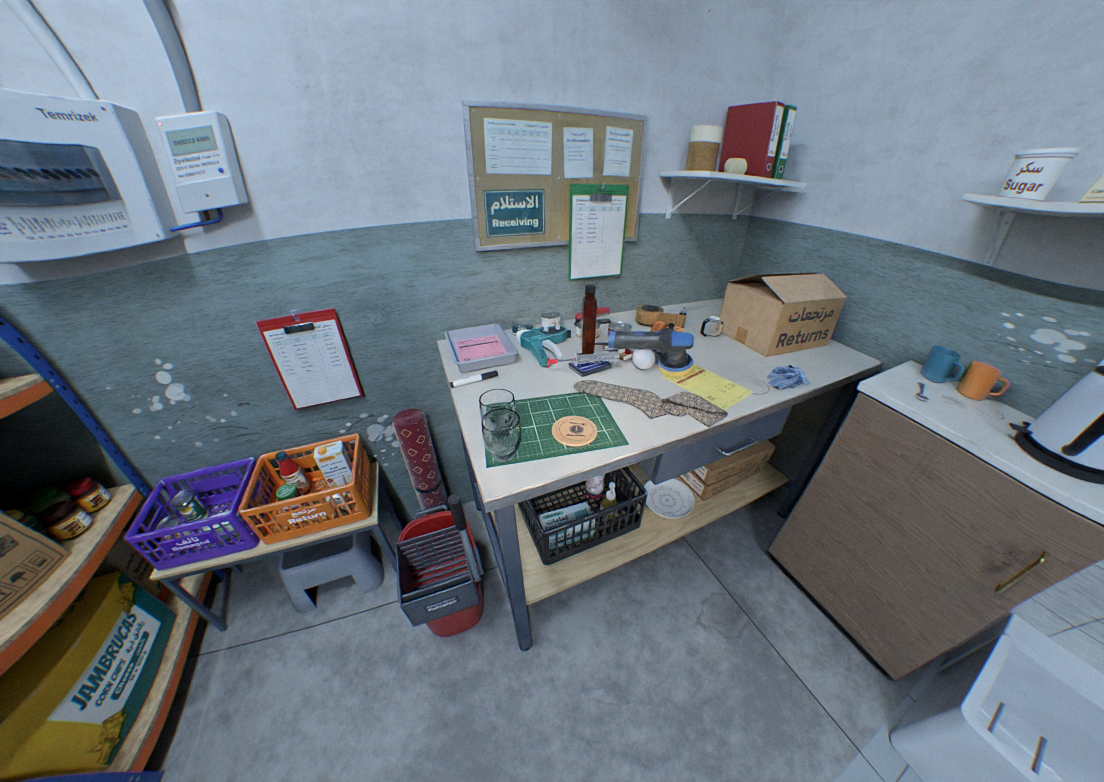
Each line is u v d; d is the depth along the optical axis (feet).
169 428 2.994
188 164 2.025
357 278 3.186
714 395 2.884
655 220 4.201
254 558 3.100
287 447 3.689
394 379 3.857
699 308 4.876
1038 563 1.720
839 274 3.827
